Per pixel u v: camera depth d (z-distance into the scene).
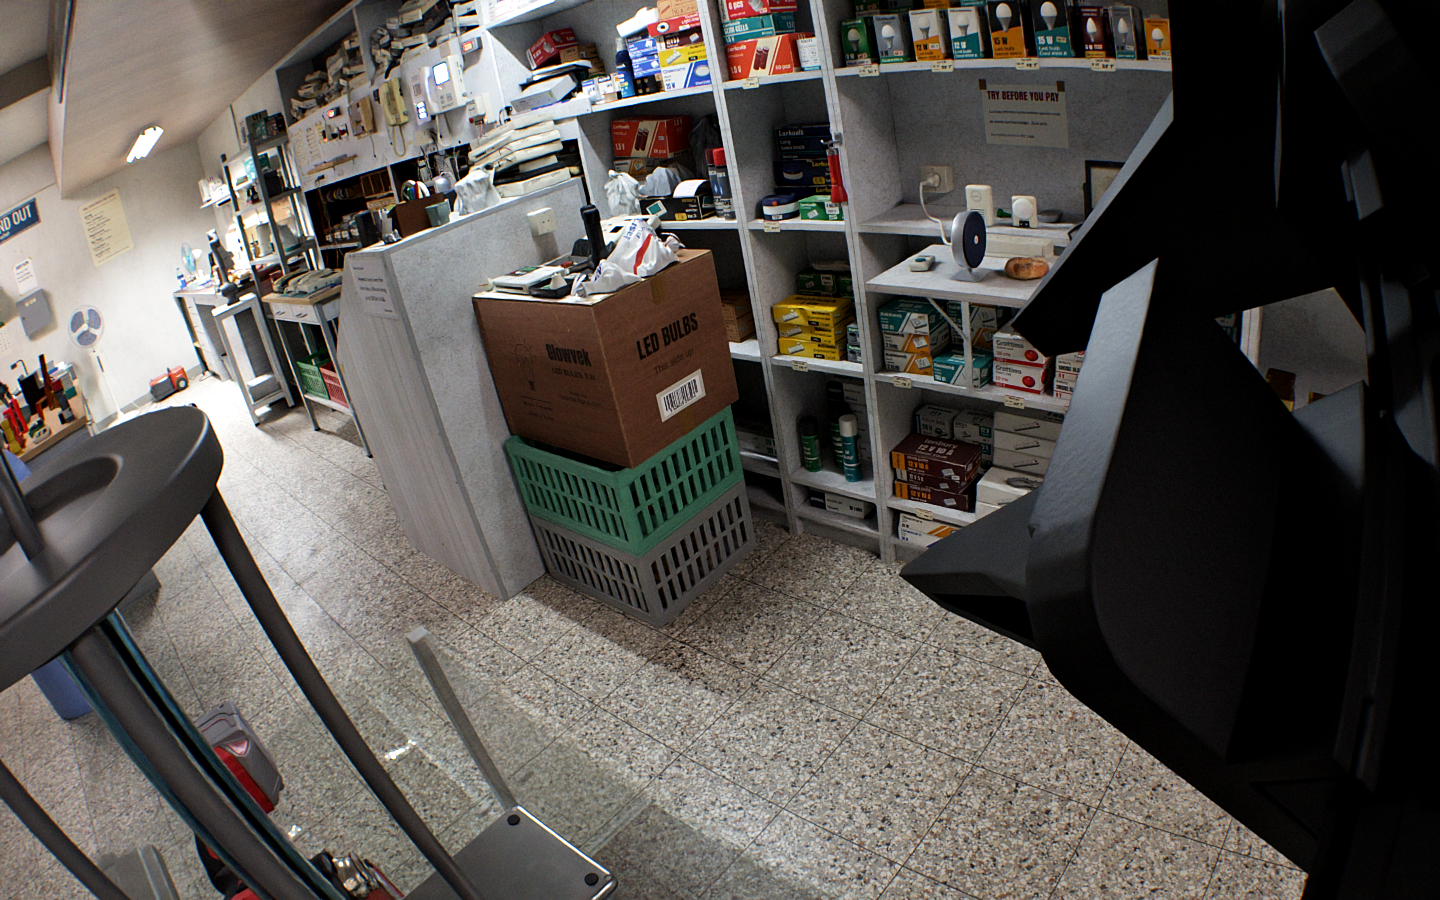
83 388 5.439
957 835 1.429
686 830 1.564
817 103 1.933
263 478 3.691
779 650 2.027
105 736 1.975
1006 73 1.570
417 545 2.760
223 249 4.430
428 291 1.993
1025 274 1.362
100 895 0.098
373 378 2.289
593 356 1.836
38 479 0.113
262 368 4.696
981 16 1.379
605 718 1.903
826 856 1.450
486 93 2.376
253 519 3.273
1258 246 0.107
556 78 2.267
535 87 2.312
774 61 1.706
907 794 1.550
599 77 2.180
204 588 2.778
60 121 2.647
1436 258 0.054
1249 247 0.108
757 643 2.066
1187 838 1.259
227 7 2.210
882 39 1.518
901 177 1.896
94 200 5.096
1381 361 0.052
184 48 2.481
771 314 2.143
